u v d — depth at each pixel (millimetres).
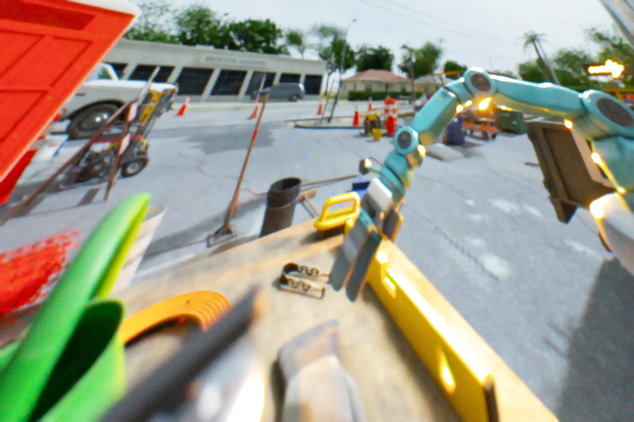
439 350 286
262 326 334
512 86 505
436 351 283
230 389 81
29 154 2066
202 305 348
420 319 313
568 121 495
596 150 436
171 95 6389
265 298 379
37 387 125
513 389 267
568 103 460
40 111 1479
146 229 1192
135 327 316
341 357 297
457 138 4442
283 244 513
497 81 518
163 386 72
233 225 1650
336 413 229
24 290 983
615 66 9515
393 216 324
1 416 115
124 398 70
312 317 348
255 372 85
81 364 190
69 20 1690
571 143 1115
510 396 260
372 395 260
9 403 117
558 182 1096
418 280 419
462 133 4507
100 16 1835
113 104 4887
